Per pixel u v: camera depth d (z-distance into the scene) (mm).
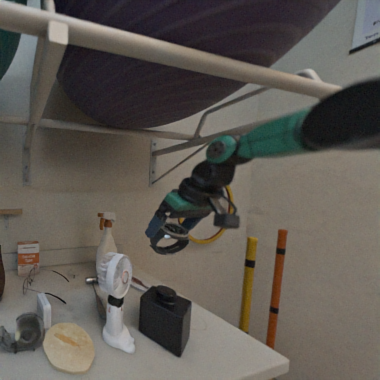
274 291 773
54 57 226
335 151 752
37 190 724
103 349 348
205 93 349
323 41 777
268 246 955
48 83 280
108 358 329
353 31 709
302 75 405
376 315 672
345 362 736
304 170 833
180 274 949
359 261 703
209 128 917
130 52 246
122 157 807
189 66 273
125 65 321
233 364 318
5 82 662
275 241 929
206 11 239
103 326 407
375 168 670
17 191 705
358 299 706
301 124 147
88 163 769
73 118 737
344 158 732
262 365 316
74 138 745
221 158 218
